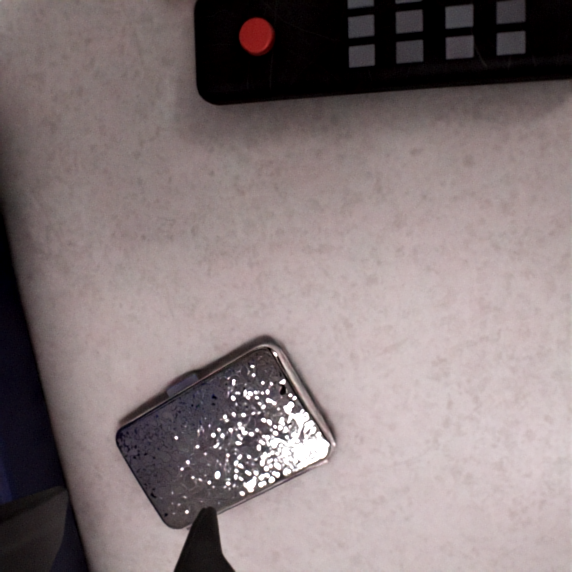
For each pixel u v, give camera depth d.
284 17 0.223
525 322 0.233
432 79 0.214
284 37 0.224
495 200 0.230
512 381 0.237
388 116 0.237
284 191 0.252
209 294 0.268
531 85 0.221
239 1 0.227
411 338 0.246
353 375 0.255
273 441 0.257
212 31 0.231
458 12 0.205
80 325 0.289
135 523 0.296
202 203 0.263
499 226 0.231
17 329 0.285
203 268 0.267
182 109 0.260
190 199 0.264
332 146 0.244
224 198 0.260
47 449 0.291
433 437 0.249
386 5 0.212
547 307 0.230
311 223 0.251
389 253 0.244
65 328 0.292
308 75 0.223
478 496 0.247
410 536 0.257
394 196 0.240
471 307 0.238
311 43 0.221
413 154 0.236
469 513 0.249
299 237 0.253
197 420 0.266
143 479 0.279
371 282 0.247
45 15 0.272
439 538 0.254
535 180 0.225
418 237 0.240
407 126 0.235
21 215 0.290
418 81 0.216
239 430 0.261
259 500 0.275
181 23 0.255
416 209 0.238
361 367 0.253
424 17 0.209
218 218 0.262
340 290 0.251
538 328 0.232
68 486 0.305
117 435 0.281
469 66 0.208
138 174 0.270
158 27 0.258
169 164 0.265
